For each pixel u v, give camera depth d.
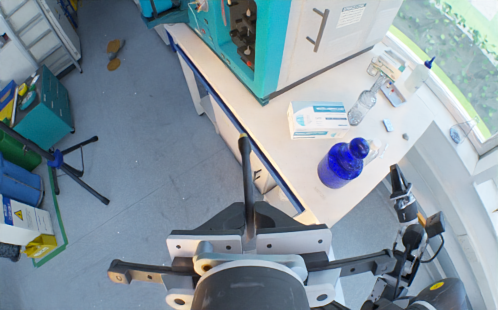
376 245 1.328
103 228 1.395
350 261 0.109
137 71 1.985
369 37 0.684
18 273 1.161
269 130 0.698
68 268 1.251
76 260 1.283
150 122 1.736
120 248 1.343
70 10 2.623
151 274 0.110
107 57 2.120
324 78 0.787
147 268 0.113
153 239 1.378
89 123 1.758
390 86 0.780
